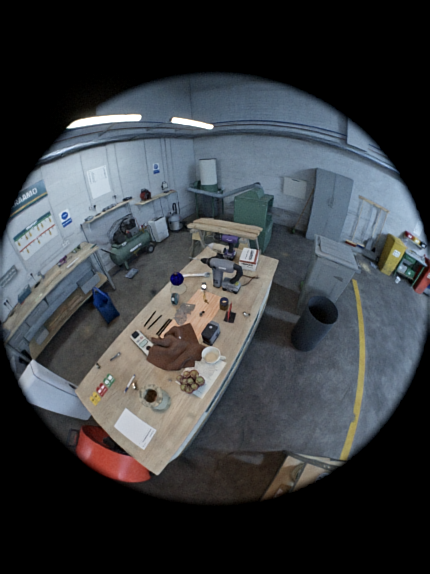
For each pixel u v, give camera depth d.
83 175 1.677
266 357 1.709
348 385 1.248
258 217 2.672
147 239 3.183
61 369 1.445
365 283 2.447
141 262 3.158
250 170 3.572
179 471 0.800
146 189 2.893
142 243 3.100
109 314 2.015
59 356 1.589
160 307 1.132
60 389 0.759
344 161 2.093
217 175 4.091
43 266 1.628
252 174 3.632
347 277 1.340
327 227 3.167
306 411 1.176
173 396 0.701
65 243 1.903
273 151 2.899
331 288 1.544
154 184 3.238
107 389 0.684
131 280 2.769
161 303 1.158
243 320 1.030
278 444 0.971
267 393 1.406
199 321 1.038
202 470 0.823
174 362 0.813
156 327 1.013
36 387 0.531
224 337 0.951
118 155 2.049
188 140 3.339
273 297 2.346
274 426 1.128
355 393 1.142
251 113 2.297
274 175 3.370
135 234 2.949
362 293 2.262
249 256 1.369
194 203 4.900
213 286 1.260
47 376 0.670
